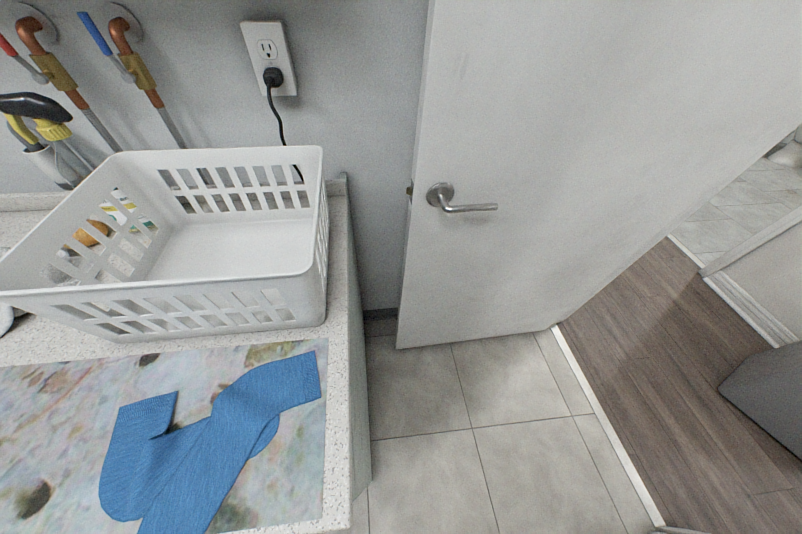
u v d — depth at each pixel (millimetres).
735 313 1514
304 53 523
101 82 526
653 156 596
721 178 723
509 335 1404
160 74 525
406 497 990
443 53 391
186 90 551
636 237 841
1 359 400
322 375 393
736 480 1040
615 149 567
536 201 655
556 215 706
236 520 295
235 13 469
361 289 1211
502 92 445
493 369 1291
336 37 509
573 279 1005
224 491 308
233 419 347
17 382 379
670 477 1042
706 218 2037
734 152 620
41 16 445
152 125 595
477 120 476
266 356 409
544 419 1161
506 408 1185
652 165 616
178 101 564
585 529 945
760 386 1101
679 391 1244
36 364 395
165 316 359
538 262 877
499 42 390
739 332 1440
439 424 1141
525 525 949
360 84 575
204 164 489
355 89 581
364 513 961
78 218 389
